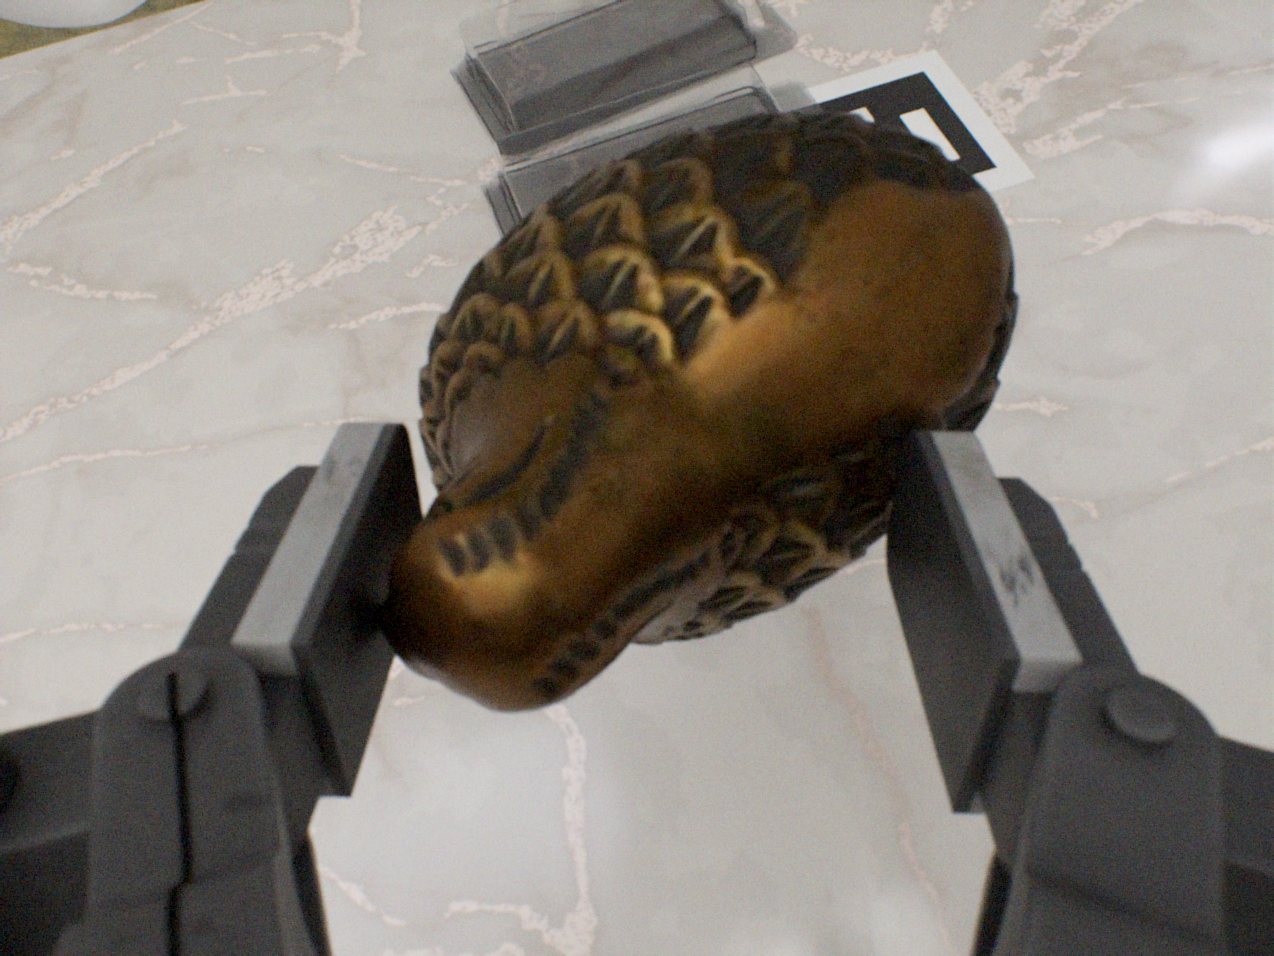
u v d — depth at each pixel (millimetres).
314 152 365
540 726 245
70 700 262
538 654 90
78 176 373
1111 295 293
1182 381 276
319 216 347
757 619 253
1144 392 275
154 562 281
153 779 69
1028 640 82
